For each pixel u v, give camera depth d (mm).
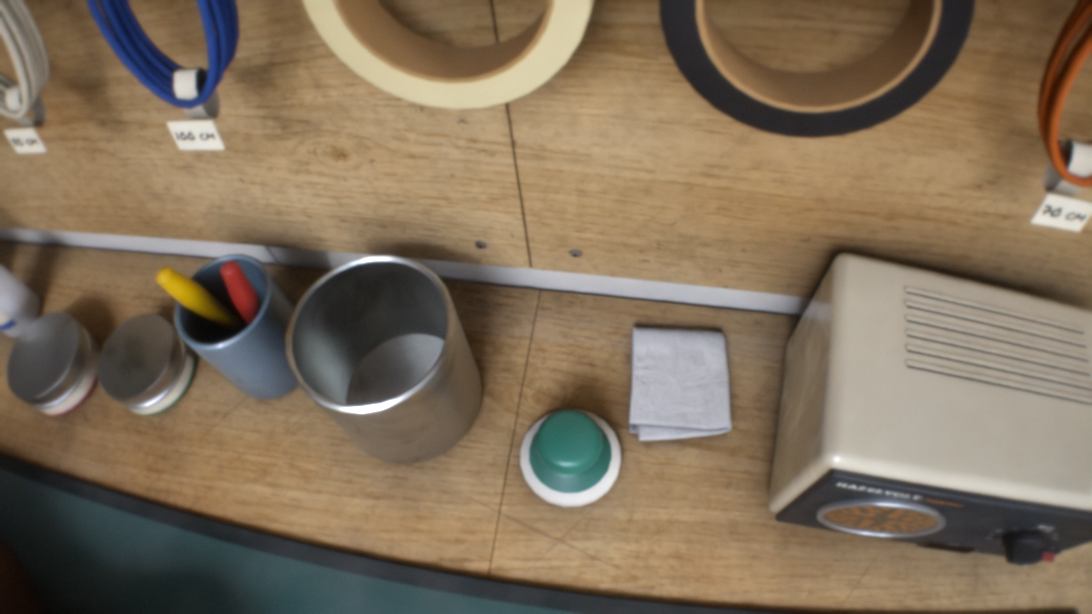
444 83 229
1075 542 298
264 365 402
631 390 434
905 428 285
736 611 357
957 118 257
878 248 350
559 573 378
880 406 292
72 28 269
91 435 429
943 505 285
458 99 234
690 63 208
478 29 261
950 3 171
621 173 331
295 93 306
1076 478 265
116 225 447
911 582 361
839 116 214
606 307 468
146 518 393
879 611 354
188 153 358
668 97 281
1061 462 270
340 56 223
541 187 350
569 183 344
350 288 389
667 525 390
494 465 414
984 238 324
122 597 364
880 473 280
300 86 301
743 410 425
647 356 436
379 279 392
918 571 364
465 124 314
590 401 433
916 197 308
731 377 437
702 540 384
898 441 283
